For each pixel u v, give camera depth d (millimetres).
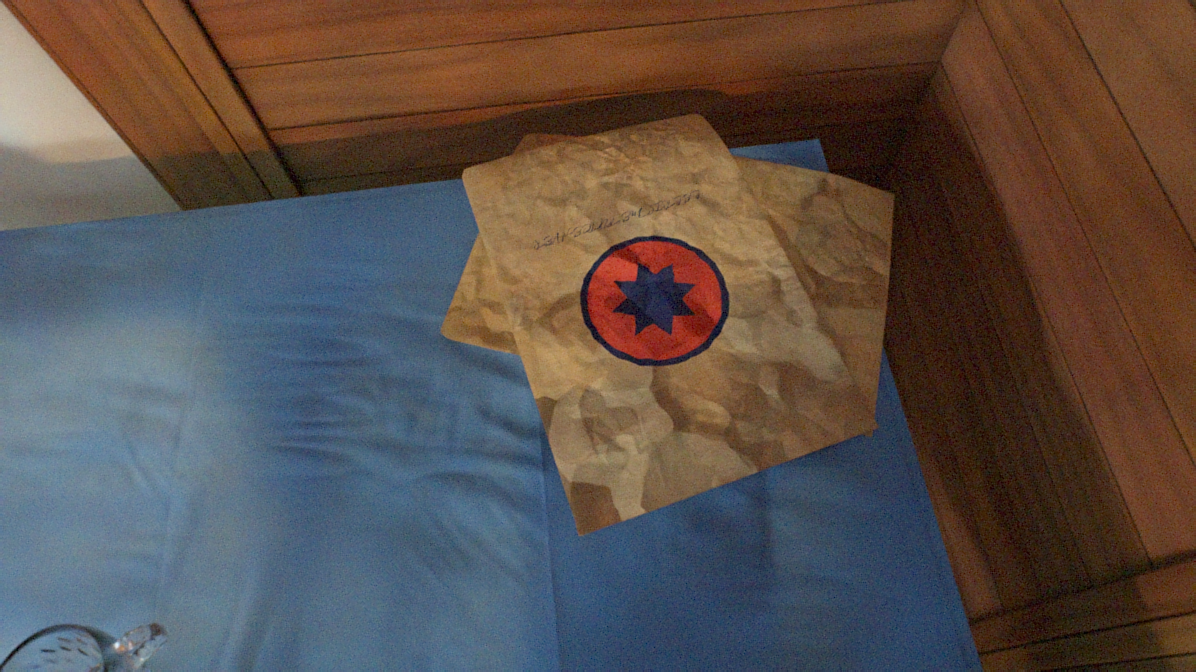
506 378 649
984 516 861
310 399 646
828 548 576
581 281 686
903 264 1009
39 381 662
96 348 675
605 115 875
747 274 684
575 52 789
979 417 850
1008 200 748
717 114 892
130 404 649
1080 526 687
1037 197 701
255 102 803
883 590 561
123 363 667
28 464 628
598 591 568
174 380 658
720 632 552
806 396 629
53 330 685
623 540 584
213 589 578
